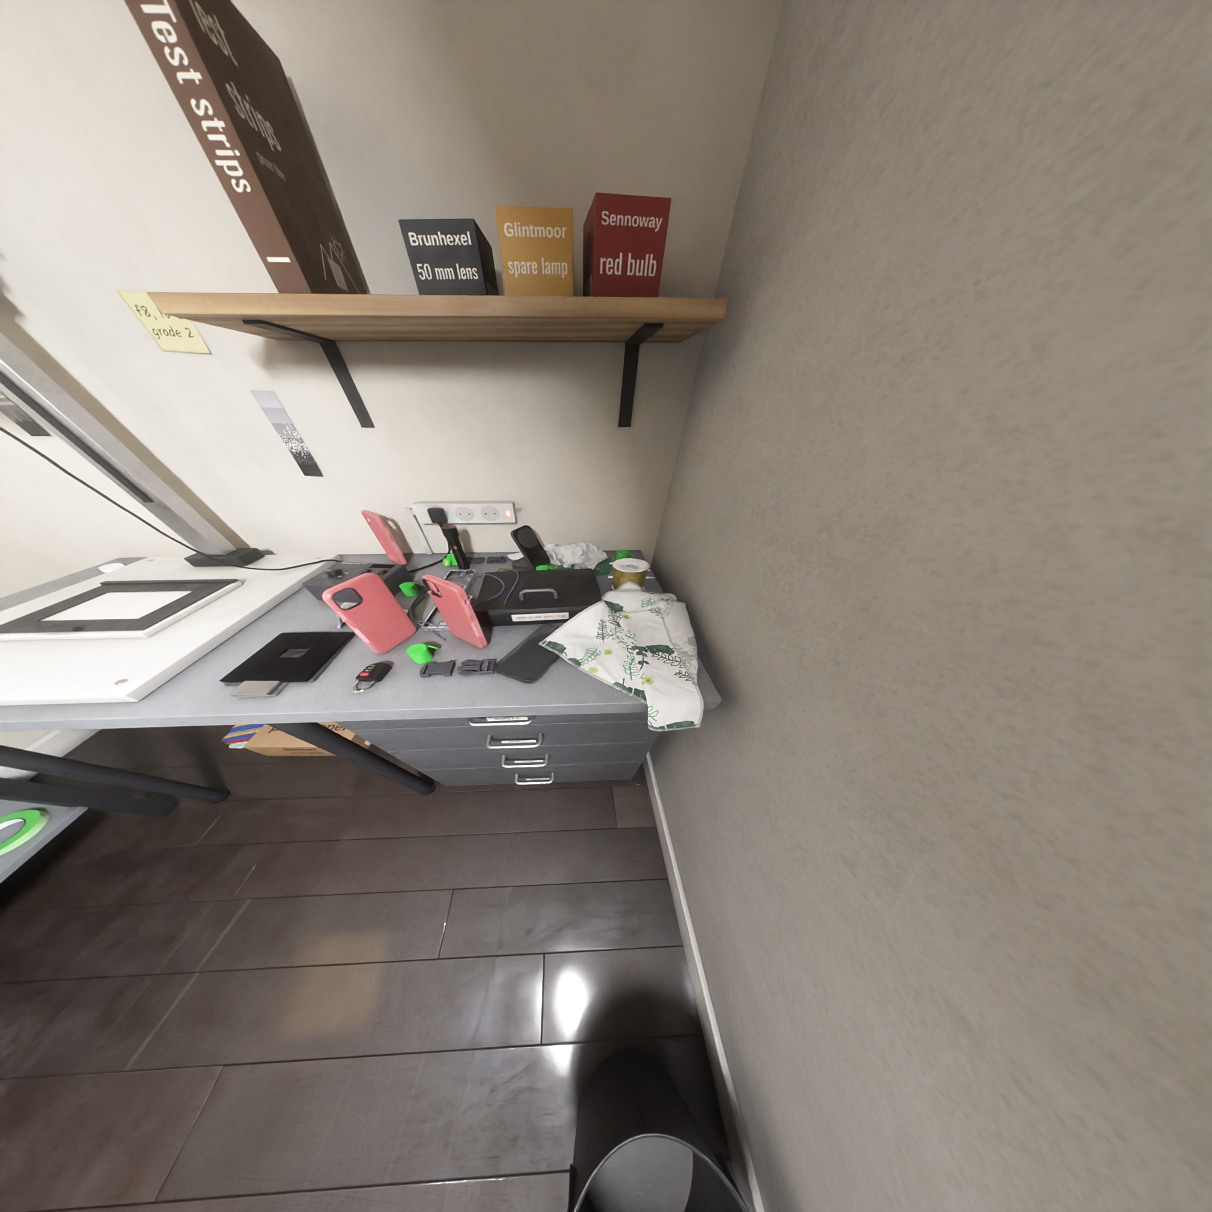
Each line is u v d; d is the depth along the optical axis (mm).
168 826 906
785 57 312
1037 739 161
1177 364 120
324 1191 485
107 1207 475
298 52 323
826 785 298
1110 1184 144
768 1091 415
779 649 357
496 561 784
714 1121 532
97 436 521
